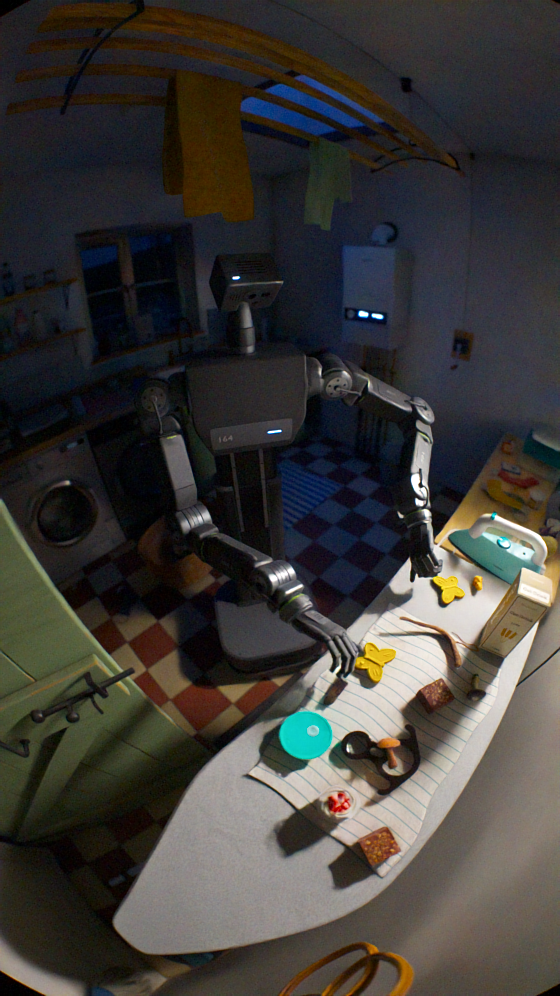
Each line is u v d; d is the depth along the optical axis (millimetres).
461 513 1161
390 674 573
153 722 621
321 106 1156
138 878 244
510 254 1408
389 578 1852
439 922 145
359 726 494
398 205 1684
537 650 730
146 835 761
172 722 672
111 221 1522
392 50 372
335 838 332
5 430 1323
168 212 1756
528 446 1356
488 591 712
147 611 1679
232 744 472
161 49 188
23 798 432
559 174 868
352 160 1645
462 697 514
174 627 1607
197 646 1523
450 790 374
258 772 430
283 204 2224
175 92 341
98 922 329
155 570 1690
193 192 516
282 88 1024
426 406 901
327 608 1707
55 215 1234
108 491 1865
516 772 373
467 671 557
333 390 780
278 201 2233
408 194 1590
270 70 341
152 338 2218
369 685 559
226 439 779
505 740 529
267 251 2522
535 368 1669
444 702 486
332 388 775
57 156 882
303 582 1546
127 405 1694
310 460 2895
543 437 1321
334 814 340
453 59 334
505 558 735
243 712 1258
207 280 2280
